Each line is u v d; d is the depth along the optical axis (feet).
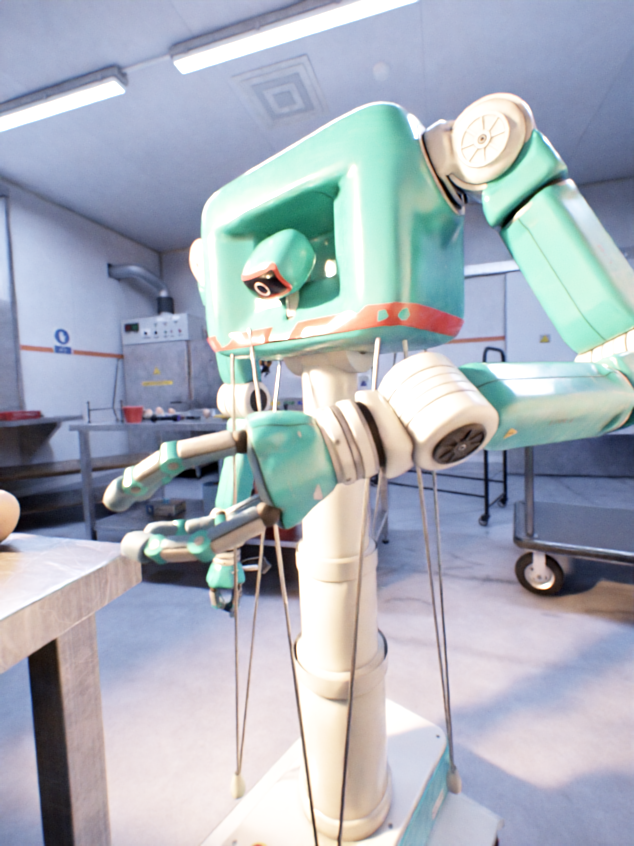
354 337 1.638
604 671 4.167
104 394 13.966
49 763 1.127
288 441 0.780
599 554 5.047
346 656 2.041
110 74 7.262
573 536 5.534
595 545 5.207
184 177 11.130
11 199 11.042
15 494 10.976
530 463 5.508
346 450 0.799
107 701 4.005
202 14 6.368
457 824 2.402
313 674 2.060
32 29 6.520
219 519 0.928
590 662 4.308
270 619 5.340
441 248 1.687
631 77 8.033
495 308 13.288
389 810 2.186
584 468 12.529
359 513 2.085
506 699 3.846
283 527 0.817
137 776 3.203
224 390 2.847
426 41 7.019
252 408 2.786
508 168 1.394
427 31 6.821
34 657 1.116
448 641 4.747
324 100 8.311
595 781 3.030
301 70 7.491
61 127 8.897
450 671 4.249
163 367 14.010
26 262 11.408
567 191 1.343
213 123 8.948
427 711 3.738
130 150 9.820
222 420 6.893
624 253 11.939
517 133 1.334
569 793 2.949
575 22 6.752
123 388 14.813
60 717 1.102
